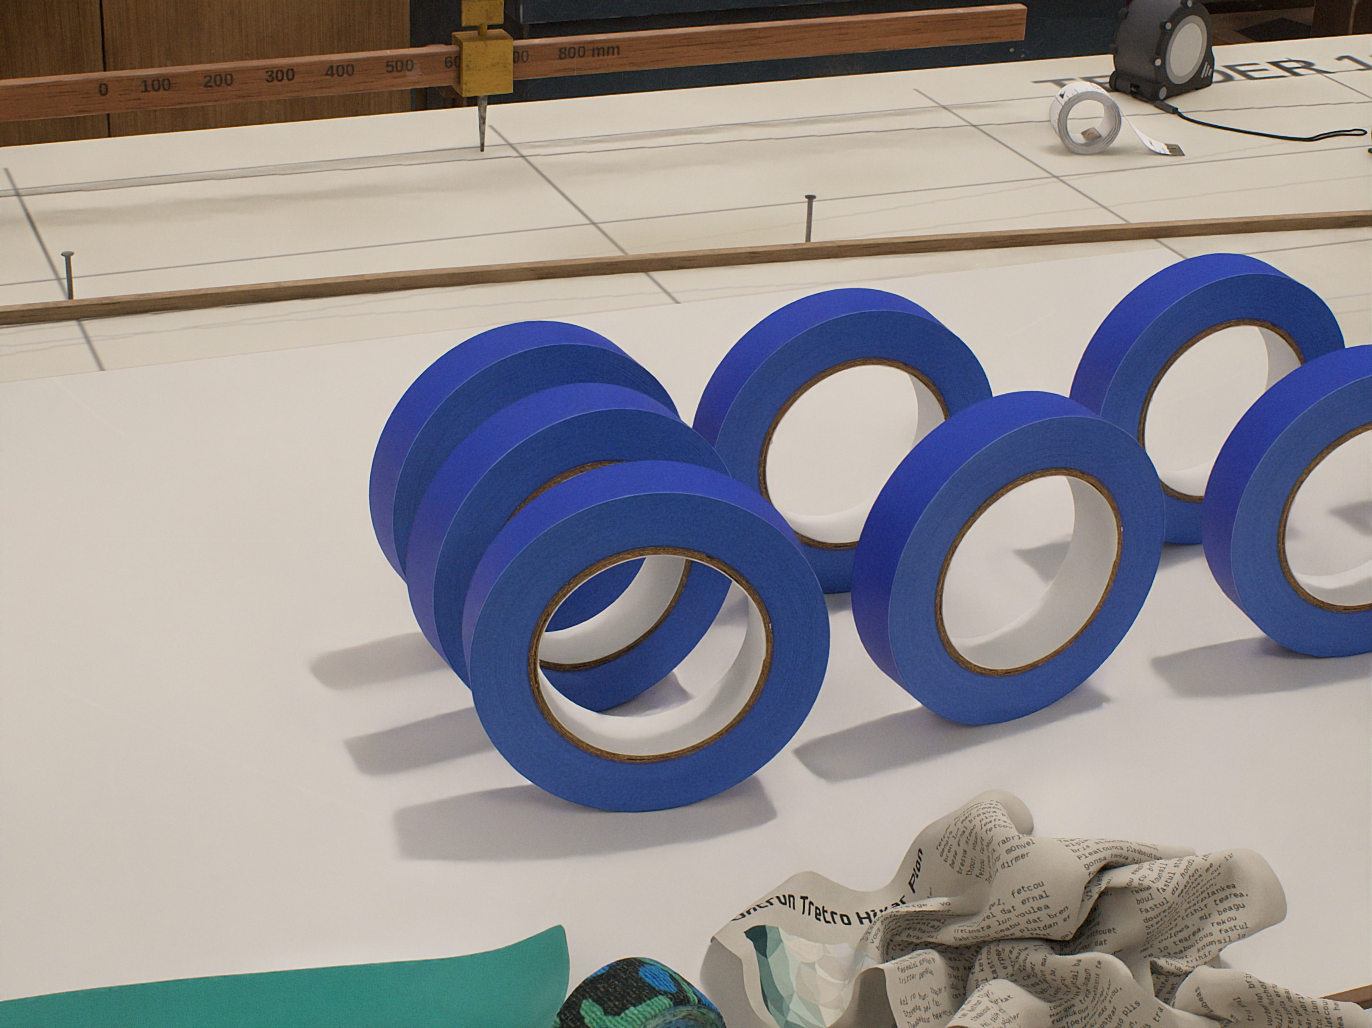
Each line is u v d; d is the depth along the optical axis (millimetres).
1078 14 3332
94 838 829
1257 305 1011
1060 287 1325
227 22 3593
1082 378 1017
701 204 1434
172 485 1071
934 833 786
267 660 939
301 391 1166
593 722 855
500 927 792
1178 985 763
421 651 950
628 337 1240
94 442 1108
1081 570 925
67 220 1374
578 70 1503
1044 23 3318
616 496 800
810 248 1355
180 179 1442
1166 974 754
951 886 775
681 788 853
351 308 1271
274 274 1310
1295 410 916
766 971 757
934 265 1357
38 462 1087
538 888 812
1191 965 755
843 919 799
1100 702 933
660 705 920
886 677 945
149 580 993
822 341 949
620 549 808
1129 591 921
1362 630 968
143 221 1376
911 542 857
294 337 1234
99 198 1408
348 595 988
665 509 804
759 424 956
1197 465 1127
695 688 932
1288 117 1632
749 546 815
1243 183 1505
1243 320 1012
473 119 1564
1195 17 1645
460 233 1376
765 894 814
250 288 1270
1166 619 994
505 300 1288
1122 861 750
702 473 821
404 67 1460
